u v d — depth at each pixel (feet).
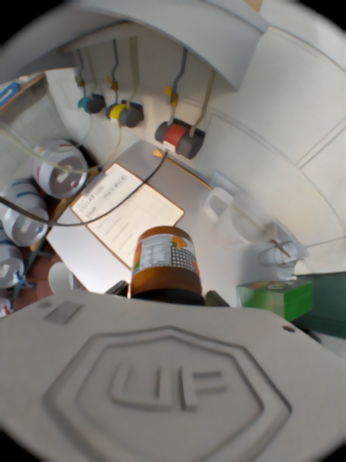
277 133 0.663
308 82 0.261
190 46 0.168
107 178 1.409
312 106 0.360
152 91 0.883
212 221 1.417
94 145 2.678
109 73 0.781
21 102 1.001
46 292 3.544
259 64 0.340
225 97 0.661
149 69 0.660
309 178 0.732
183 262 0.385
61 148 2.191
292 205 1.029
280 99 0.461
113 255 1.253
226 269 1.328
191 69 0.564
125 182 1.414
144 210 1.365
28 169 2.504
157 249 0.399
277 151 0.779
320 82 0.211
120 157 1.497
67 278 3.726
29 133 1.838
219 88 0.620
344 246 0.803
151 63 0.599
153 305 0.170
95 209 1.324
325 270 1.200
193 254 0.448
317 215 0.882
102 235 1.277
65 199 3.108
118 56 0.564
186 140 0.991
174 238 0.438
